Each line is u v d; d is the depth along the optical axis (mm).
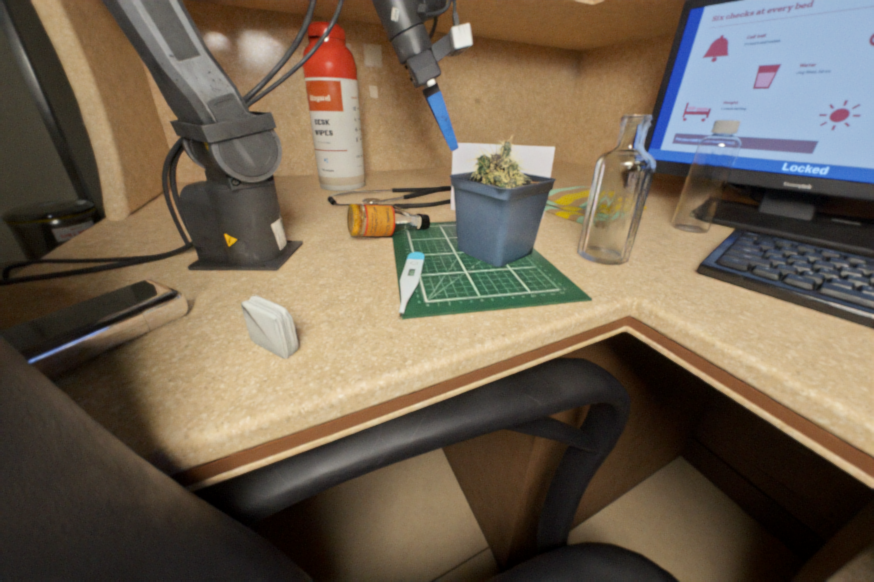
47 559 80
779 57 448
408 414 243
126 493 106
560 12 657
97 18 482
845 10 398
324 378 201
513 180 314
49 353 188
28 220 1494
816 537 678
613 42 913
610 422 360
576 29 785
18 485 79
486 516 716
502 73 957
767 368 216
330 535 747
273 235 343
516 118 1036
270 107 746
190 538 123
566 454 416
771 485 745
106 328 210
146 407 178
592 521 782
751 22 463
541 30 802
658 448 805
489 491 679
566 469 410
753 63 469
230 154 282
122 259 342
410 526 768
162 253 352
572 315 269
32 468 82
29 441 83
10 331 196
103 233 421
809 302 277
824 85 421
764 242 364
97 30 477
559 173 921
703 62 512
